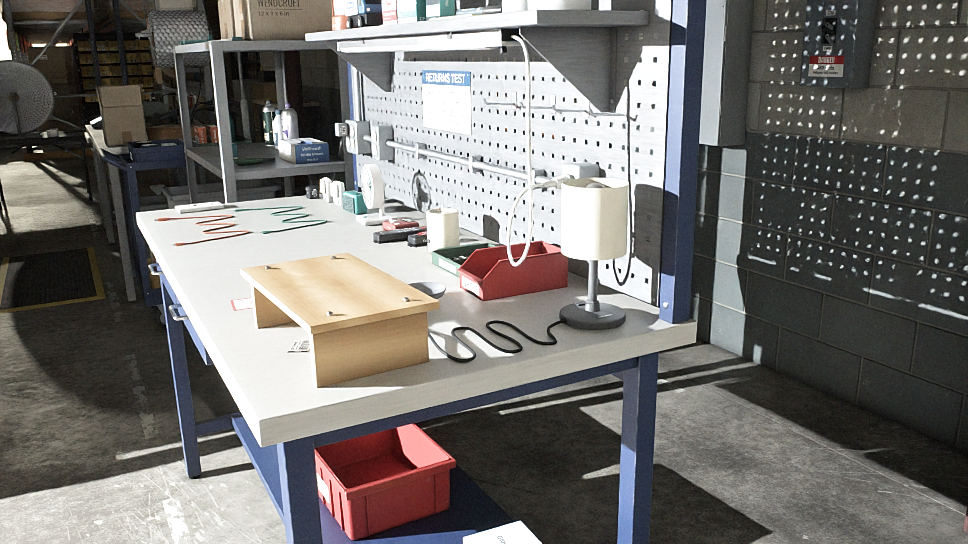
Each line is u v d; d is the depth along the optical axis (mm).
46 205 7608
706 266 3697
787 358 3341
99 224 6678
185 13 4635
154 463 2714
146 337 3946
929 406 2789
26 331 4058
